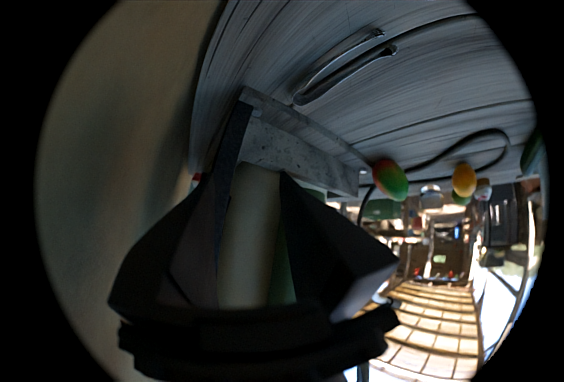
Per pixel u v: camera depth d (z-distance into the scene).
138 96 0.058
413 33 0.060
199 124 0.262
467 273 3.595
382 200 2.127
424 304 2.433
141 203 0.128
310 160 0.261
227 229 0.252
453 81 0.080
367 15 0.063
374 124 0.204
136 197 0.110
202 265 0.061
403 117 0.170
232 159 0.168
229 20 0.080
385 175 0.260
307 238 0.065
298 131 0.235
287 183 0.087
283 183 0.094
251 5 0.066
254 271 0.221
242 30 0.093
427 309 2.295
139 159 0.099
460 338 0.731
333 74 0.142
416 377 0.505
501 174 0.152
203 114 0.231
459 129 0.137
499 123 0.071
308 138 0.250
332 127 0.235
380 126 0.204
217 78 0.156
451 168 0.240
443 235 7.484
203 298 0.053
